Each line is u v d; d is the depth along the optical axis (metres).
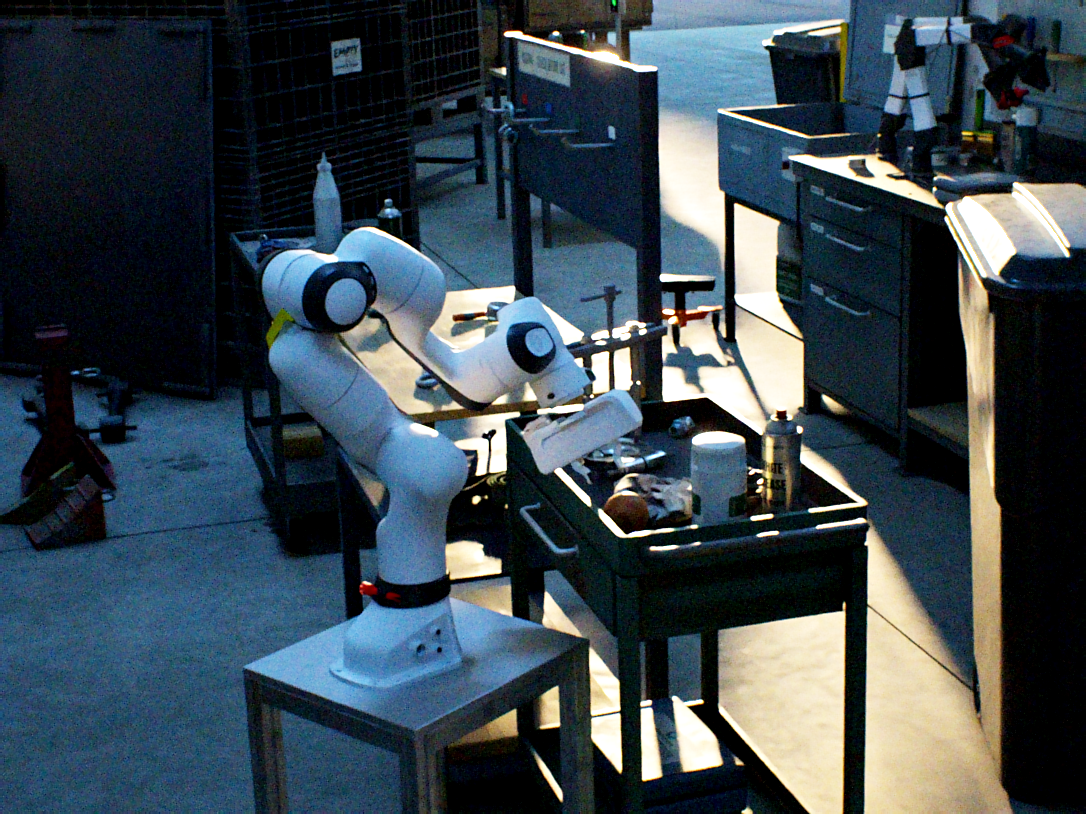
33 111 7.201
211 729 4.248
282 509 5.238
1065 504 3.493
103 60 6.991
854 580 3.028
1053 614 3.597
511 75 4.407
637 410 3.026
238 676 4.528
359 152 7.499
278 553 5.353
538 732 3.739
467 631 3.076
